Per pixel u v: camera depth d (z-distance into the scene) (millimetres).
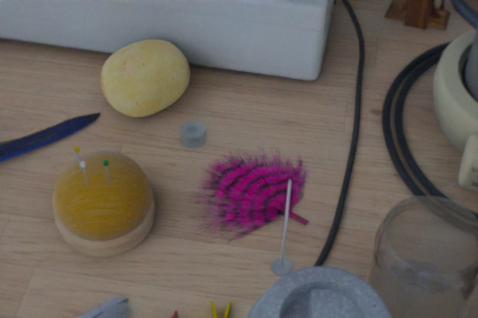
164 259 547
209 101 658
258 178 596
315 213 576
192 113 648
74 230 530
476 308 521
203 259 547
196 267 543
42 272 538
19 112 647
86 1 648
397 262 547
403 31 725
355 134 626
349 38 717
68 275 537
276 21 624
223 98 660
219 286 532
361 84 667
